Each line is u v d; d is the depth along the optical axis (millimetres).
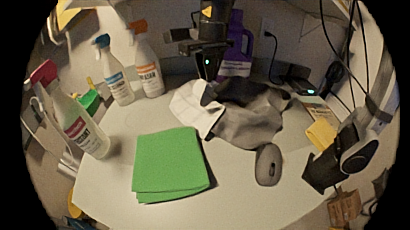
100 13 191
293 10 277
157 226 116
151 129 271
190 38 200
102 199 122
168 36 168
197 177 170
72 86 386
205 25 147
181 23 348
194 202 157
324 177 127
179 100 348
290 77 447
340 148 99
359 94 273
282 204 141
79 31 188
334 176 108
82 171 148
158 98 368
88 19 176
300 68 410
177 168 184
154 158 196
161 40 388
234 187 177
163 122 290
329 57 428
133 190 142
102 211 102
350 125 94
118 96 303
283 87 443
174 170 182
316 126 245
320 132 232
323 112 321
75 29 163
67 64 266
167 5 279
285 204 139
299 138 247
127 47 370
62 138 390
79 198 93
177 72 496
